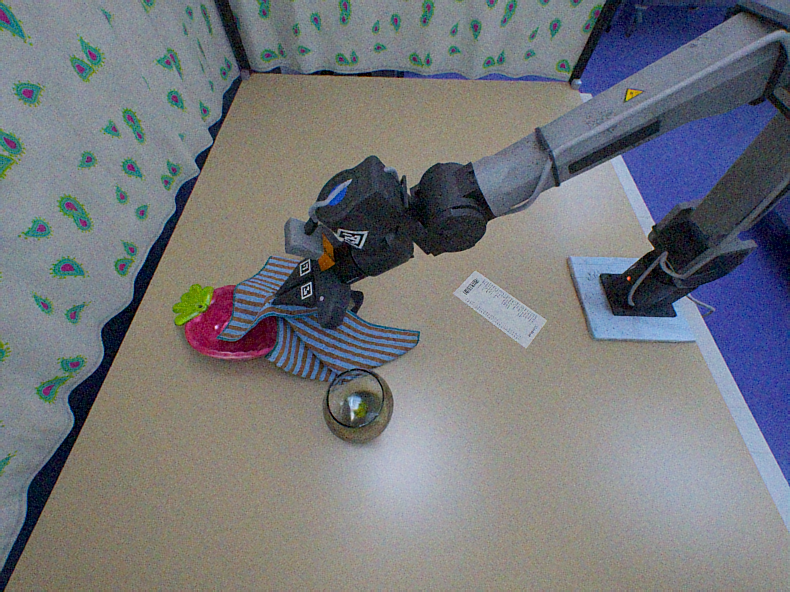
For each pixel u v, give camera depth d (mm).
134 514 397
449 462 429
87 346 468
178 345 503
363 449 435
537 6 768
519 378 486
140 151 566
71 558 376
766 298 1459
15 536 383
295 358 460
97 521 393
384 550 383
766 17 201
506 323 530
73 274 447
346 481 416
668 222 430
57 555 377
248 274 569
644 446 443
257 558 377
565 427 453
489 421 455
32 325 396
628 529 397
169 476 416
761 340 1359
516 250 605
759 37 204
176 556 377
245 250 595
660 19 2828
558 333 523
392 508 403
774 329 1385
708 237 413
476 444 440
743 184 325
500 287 564
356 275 367
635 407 468
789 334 1374
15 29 375
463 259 593
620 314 523
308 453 431
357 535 389
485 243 612
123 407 457
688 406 470
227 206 648
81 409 1182
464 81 889
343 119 796
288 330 466
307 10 788
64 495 405
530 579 372
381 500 407
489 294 556
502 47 857
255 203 653
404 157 730
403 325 526
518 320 533
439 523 396
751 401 1235
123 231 533
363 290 557
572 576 374
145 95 549
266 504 403
